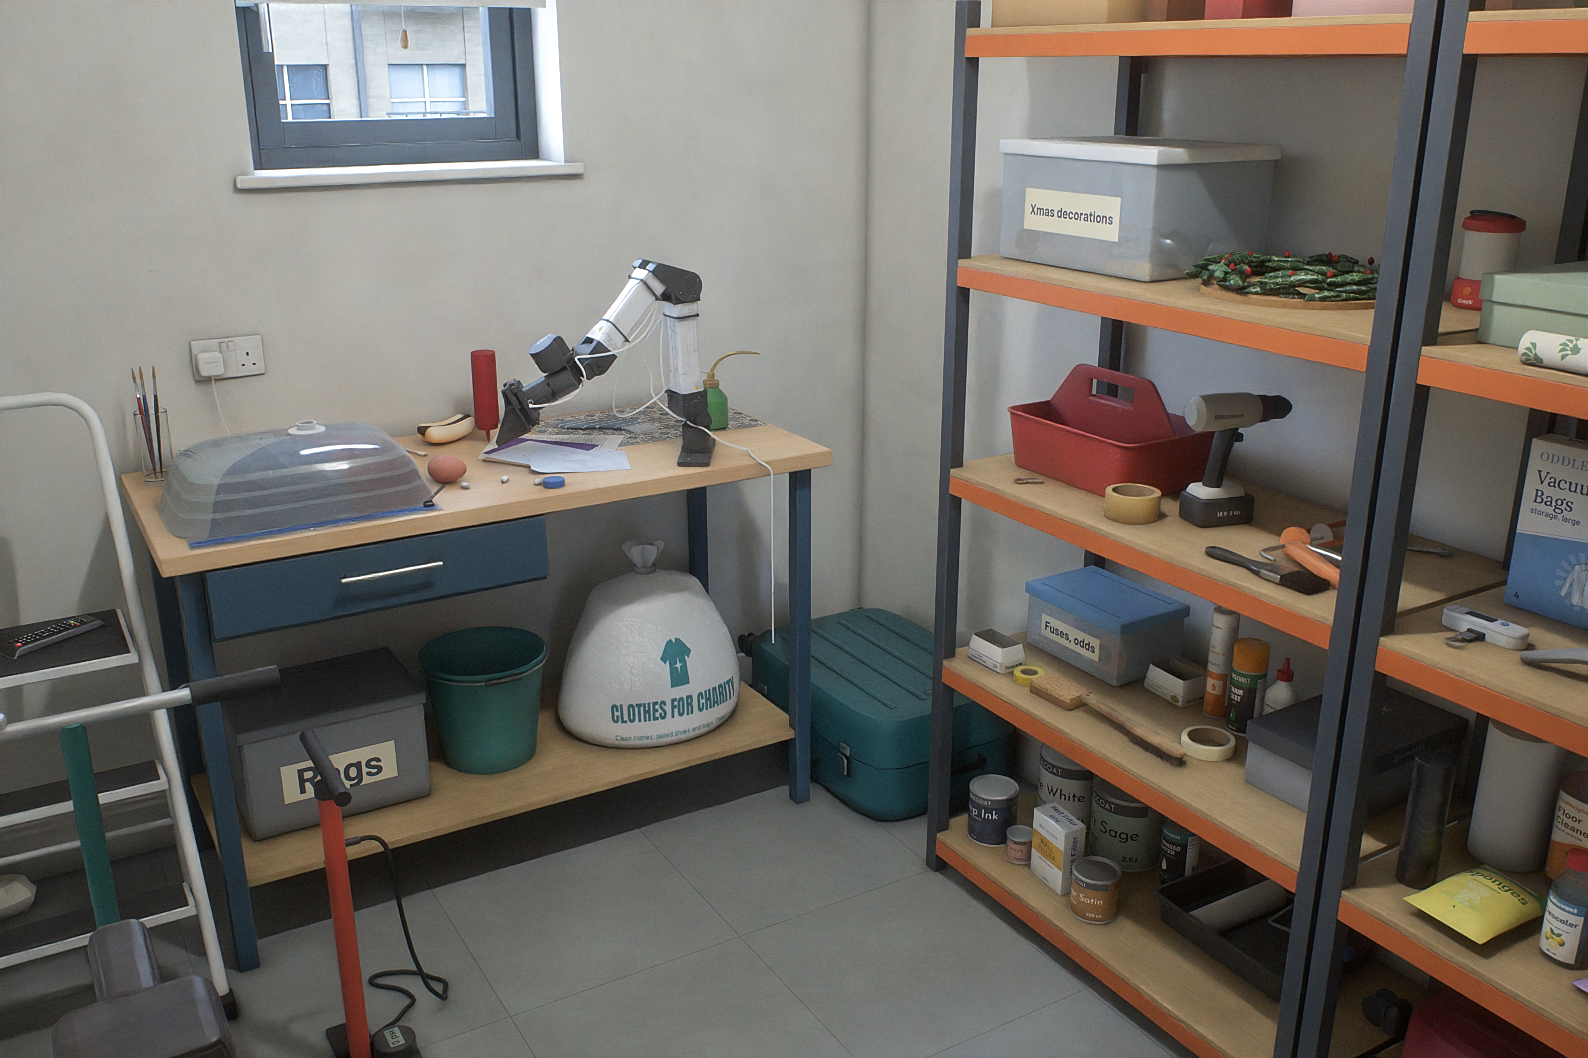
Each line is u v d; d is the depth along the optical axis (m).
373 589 2.620
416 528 2.630
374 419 3.177
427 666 3.140
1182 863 2.806
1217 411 2.367
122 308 2.841
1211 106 2.646
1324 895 2.122
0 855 2.997
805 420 3.793
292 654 3.229
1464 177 2.226
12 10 2.601
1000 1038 2.553
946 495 2.806
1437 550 2.292
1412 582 2.168
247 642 3.166
